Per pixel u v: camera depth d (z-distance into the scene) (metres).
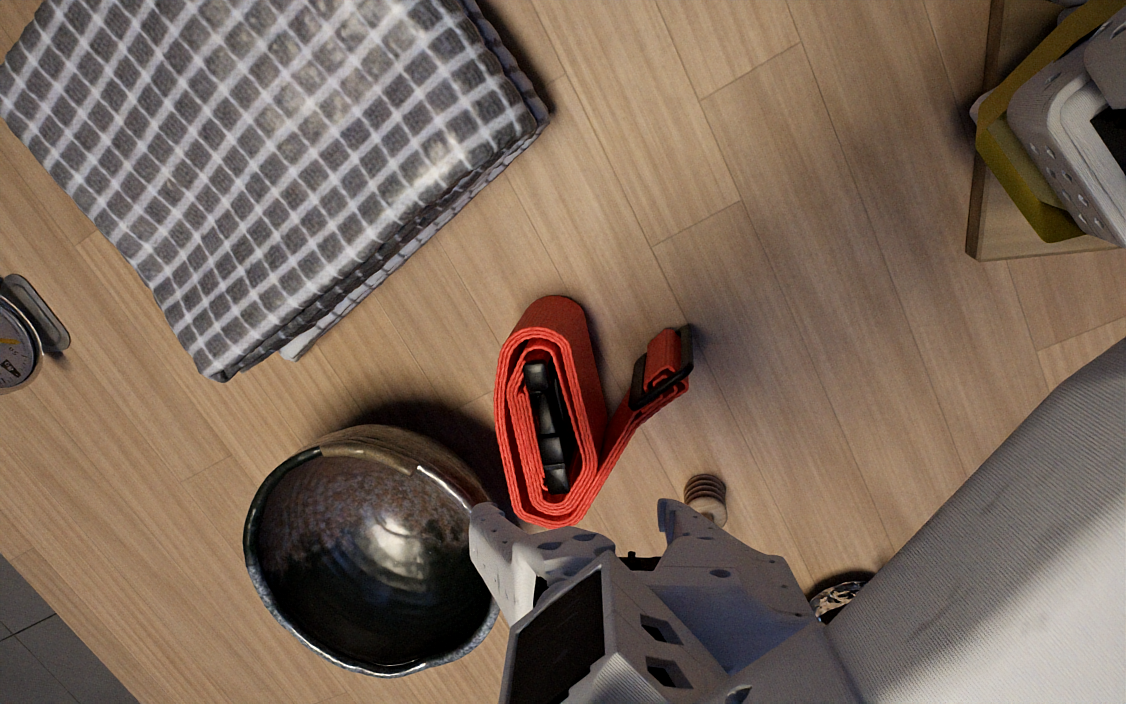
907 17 0.282
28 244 0.384
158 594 0.479
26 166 0.365
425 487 0.391
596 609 0.143
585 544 0.188
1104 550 0.081
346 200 0.275
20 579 1.723
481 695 0.473
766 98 0.301
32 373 0.388
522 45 0.307
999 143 0.246
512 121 0.263
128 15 0.265
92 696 1.867
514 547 0.199
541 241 0.341
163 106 0.277
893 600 0.100
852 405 0.351
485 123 0.259
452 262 0.352
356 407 0.395
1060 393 0.093
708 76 0.301
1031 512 0.089
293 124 0.271
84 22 0.270
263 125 0.272
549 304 0.335
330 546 0.400
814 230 0.320
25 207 0.375
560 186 0.329
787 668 0.106
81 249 0.380
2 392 0.370
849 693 0.095
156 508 0.448
